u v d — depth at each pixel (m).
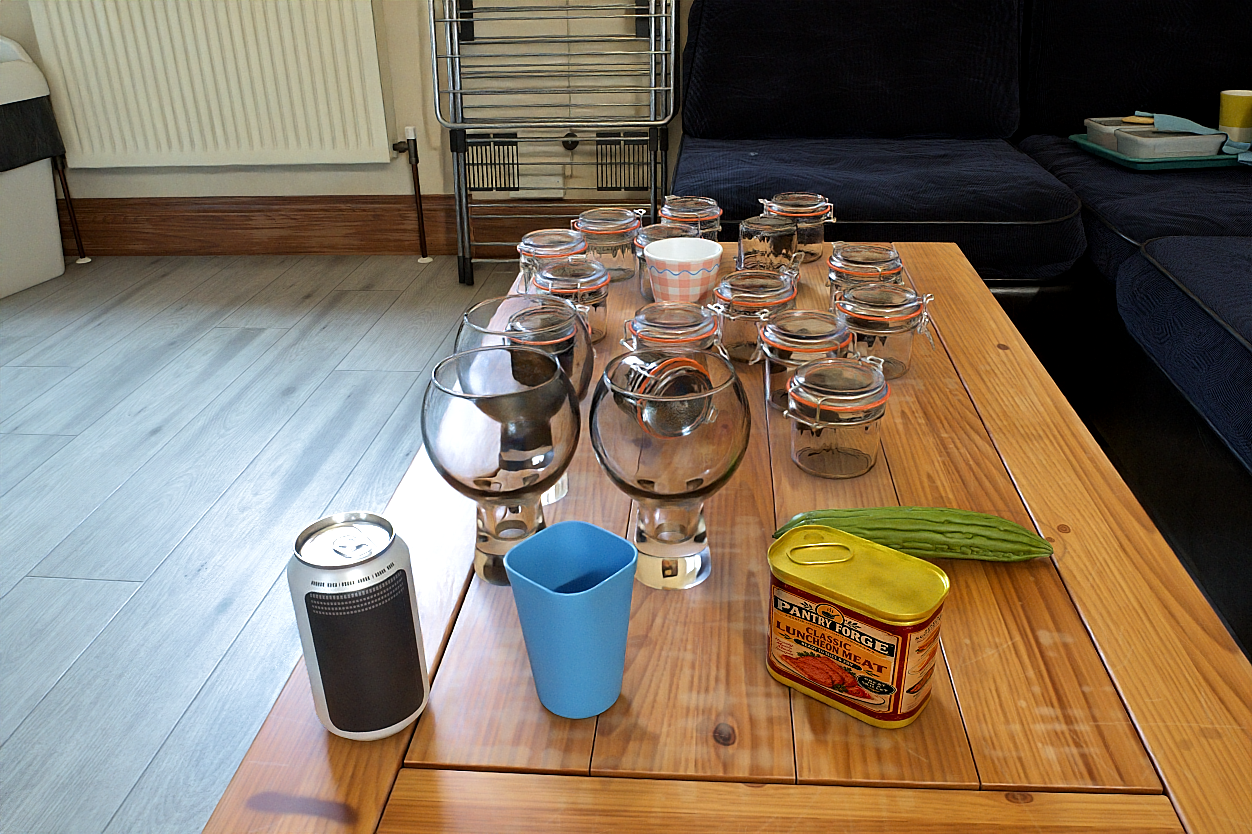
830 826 0.518
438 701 0.608
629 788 0.545
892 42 2.143
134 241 2.949
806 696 0.604
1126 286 1.428
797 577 0.571
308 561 0.529
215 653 1.311
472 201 2.750
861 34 2.143
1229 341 1.149
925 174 1.778
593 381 1.027
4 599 1.427
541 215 2.574
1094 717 0.580
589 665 0.565
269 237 2.904
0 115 2.519
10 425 1.946
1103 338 1.664
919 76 2.130
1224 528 1.227
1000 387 0.992
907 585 0.566
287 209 2.863
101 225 2.936
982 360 1.053
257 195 2.872
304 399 2.019
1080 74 2.137
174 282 2.727
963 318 1.164
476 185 2.739
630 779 0.551
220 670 1.280
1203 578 1.287
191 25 2.576
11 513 1.644
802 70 2.152
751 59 2.179
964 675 0.616
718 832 0.517
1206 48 2.083
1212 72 2.075
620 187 2.510
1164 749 0.557
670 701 0.603
